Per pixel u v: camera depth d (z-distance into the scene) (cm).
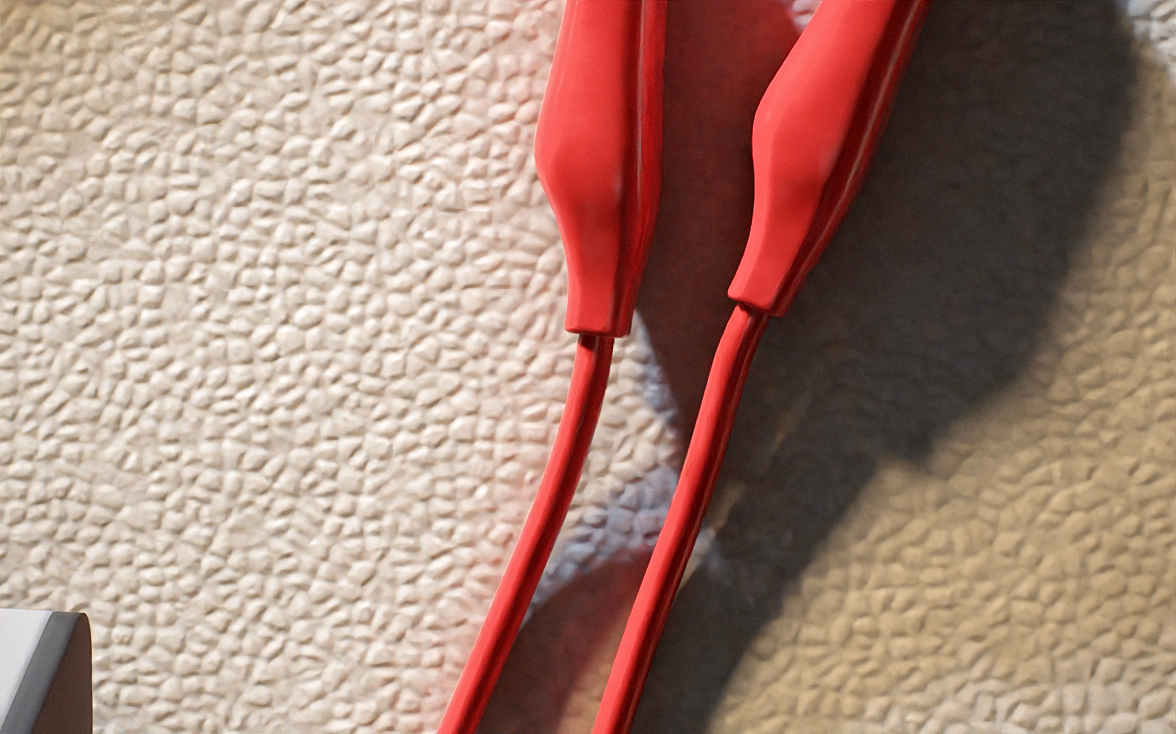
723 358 21.6
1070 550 21.7
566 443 22.0
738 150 22.1
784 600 22.1
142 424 23.2
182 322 23.1
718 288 22.2
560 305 22.4
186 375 23.1
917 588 21.9
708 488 21.8
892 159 21.8
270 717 23.1
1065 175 21.6
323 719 23.0
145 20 23.1
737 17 22.1
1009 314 21.7
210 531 23.1
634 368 22.3
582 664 22.5
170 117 23.1
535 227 22.5
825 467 22.0
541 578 22.6
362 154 22.7
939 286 21.8
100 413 23.3
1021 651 21.8
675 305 22.2
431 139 22.6
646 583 22.0
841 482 22.0
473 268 22.6
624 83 21.4
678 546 21.9
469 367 22.6
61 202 23.3
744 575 22.2
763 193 21.3
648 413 22.3
